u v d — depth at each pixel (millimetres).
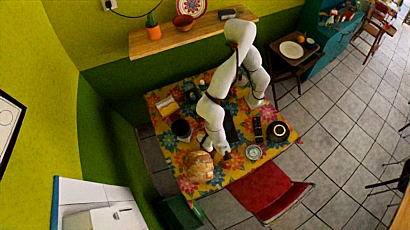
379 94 1947
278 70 2250
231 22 580
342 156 1239
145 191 562
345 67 2406
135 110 1093
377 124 1529
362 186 866
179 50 1083
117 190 321
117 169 477
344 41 2226
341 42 2113
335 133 1491
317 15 1637
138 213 298
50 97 261
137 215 278
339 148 1327
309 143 1403
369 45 2975
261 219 399
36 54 244
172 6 884
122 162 589
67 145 225
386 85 2091
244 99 1065
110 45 731
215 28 924
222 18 992
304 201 848
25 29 194
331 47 1871
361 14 2147
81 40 583
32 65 204
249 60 691
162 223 375
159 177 882
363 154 1214
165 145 697
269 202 644
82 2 520
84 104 540
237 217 697
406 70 2388
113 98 890
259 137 831
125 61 844
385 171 936
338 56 2614
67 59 516
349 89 2038
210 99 496
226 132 843
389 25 2164
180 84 1079
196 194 495
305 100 1872
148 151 1072
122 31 750
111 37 717
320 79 2173
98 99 752
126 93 956
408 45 3150
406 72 2341
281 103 1817
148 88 1074
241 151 762
